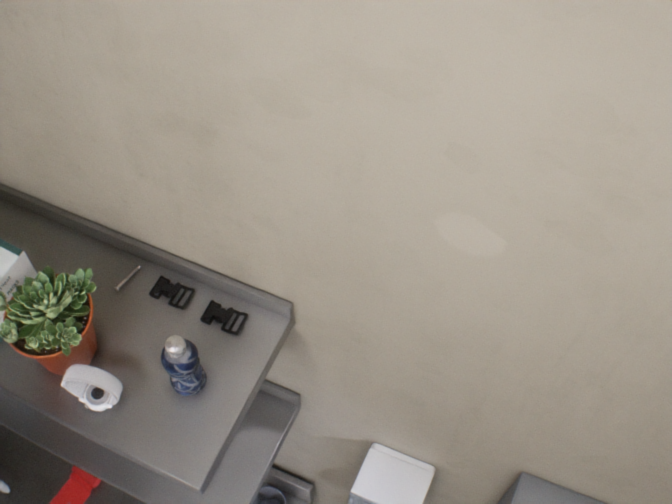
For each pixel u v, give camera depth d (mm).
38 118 882
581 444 967
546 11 481
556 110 546
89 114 826
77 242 1063
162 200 914
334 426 1304
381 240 784
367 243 799
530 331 802
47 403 926
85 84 781
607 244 639
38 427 1226
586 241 648
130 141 835
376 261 820
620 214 603
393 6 534
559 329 775
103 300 1011
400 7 532
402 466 1256
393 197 717
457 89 573
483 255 730
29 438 1217
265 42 619
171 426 915
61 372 937
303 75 633
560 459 1032
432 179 672
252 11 596
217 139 762
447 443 1153
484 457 1139
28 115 887
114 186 939
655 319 691
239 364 964
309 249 860
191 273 1018
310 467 1581
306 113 672
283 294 978
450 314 843
